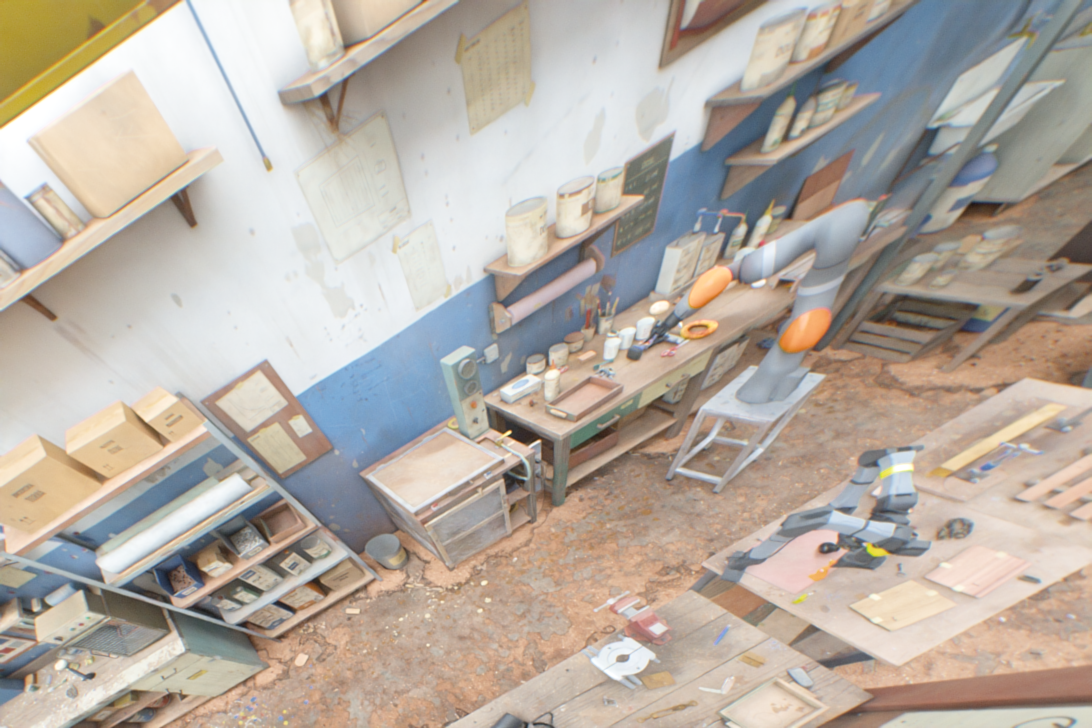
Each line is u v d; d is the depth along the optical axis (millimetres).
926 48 1962
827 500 1602
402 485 2279
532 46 1325
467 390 1982
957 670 1825
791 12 1477
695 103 1691
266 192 1320
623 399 2133
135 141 1013
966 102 2336
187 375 1656
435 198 1547
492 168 1551
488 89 1360
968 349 2300
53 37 363
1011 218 2797
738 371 2691
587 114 1549
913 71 2031
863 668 1936
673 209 2051
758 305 2109
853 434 2465
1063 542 1309
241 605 2684
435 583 2946
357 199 1439
